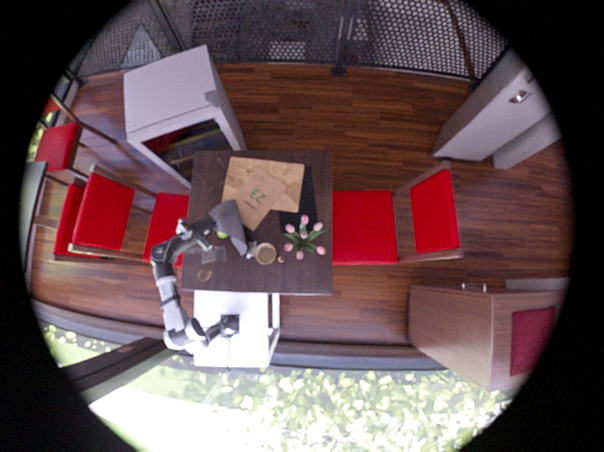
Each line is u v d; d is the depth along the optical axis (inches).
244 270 41.84
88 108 83.69
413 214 47.34
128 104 44.03
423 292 57.49
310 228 42.91
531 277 68.05
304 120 79.78
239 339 41.21
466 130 59.57
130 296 69.50
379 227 53.05
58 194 76.77
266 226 43.29
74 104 84.60
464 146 67.36
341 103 80.86
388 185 74.81
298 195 44.09
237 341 41.15
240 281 41.48
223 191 44.74
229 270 41.88
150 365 48.11
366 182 75.13
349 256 52.02
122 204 47.04
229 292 42.82
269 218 43.57
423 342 54.83
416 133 78.23
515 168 75.37
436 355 48.50
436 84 82.19
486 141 63.18
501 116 51.72
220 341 41.18
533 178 74.58
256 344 41.01
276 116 80.29
